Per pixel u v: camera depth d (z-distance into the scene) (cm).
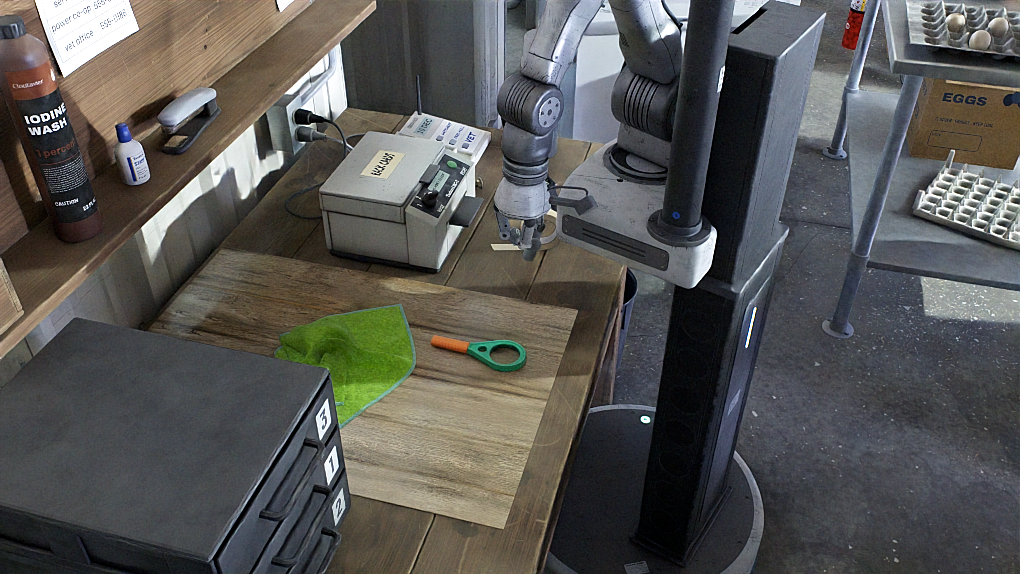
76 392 98.3
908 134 299.1
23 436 93.2
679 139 115.5
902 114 218.4
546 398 132.9
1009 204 264.4
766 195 130.5
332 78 202.6
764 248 139.9
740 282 133.0
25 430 93.9
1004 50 207.0
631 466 190.1
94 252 115.1
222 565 83.9
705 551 173.5
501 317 147.5
